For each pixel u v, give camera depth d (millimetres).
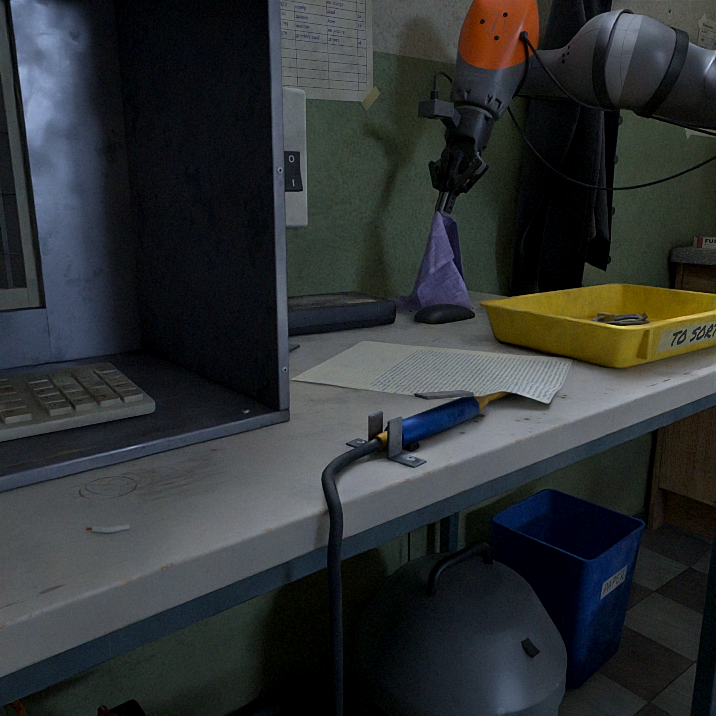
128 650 416
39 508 454
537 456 600
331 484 461
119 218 797
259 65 554
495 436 586
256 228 596
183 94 661
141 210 781
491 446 564
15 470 484
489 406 667
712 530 2122
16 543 410
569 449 632
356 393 708
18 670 376
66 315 780
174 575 390
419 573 1122
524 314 883
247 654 1290
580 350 831
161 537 416
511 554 1544
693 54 1082
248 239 609
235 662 1275
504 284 1564
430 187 1361
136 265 818
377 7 1200
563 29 1365
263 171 573
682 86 1082
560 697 1056
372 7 1193
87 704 1101
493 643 1006
